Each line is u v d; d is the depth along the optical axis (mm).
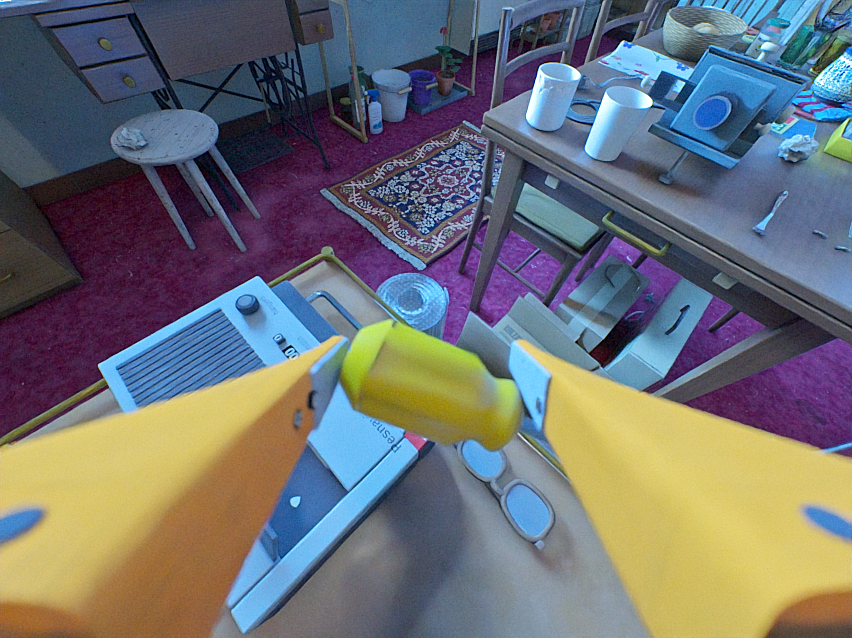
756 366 661
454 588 317
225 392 62
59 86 1314
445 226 1596
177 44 1079
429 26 2332
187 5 1041
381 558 325
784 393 1241
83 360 1114
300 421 70
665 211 570
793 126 772
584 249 932
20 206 1219
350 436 321
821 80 802
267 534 225
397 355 90
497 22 2444
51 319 1187
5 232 1012
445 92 2311
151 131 1102
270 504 58
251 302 380
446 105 2269
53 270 1154
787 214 587
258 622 248
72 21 882
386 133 2021
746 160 679
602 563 336
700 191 606
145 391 330
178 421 51
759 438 51
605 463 56
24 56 1212
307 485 315
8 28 1154
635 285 1164
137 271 1329
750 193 614
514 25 746
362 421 330
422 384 89
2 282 1078
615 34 3234
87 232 1420
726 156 533
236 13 1135
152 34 1025
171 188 1610
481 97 2372
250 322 381
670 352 963
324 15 1308
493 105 860
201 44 1120
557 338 1057
